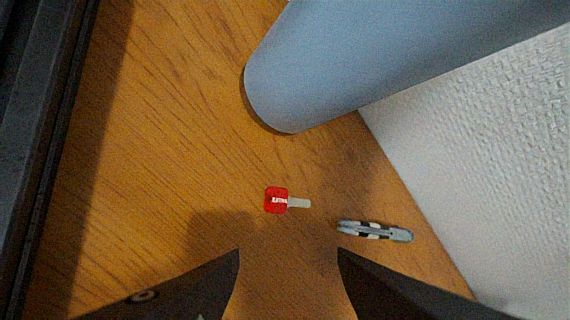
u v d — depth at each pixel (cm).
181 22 15.5
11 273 8.2
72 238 10.8
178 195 13.8
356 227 21.1
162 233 13.0
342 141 24.2
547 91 16.9
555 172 20.4
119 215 12.0
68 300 10.4
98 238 11.3
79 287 10.7
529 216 25.0
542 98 17.3
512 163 22.0
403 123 26.2
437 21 6.5
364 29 7.7
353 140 25.5
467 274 40.2
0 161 7.9
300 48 10.0
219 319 8.4
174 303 5.7
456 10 6.1
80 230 11.0
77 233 10.9
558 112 17.3
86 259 11.0
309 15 9.1
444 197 30.5
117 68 12.9
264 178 17.7
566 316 32.7
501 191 24.9
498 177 23.9
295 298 17.8
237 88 17.4
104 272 11.3
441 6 6.1
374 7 7.1
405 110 24.9
